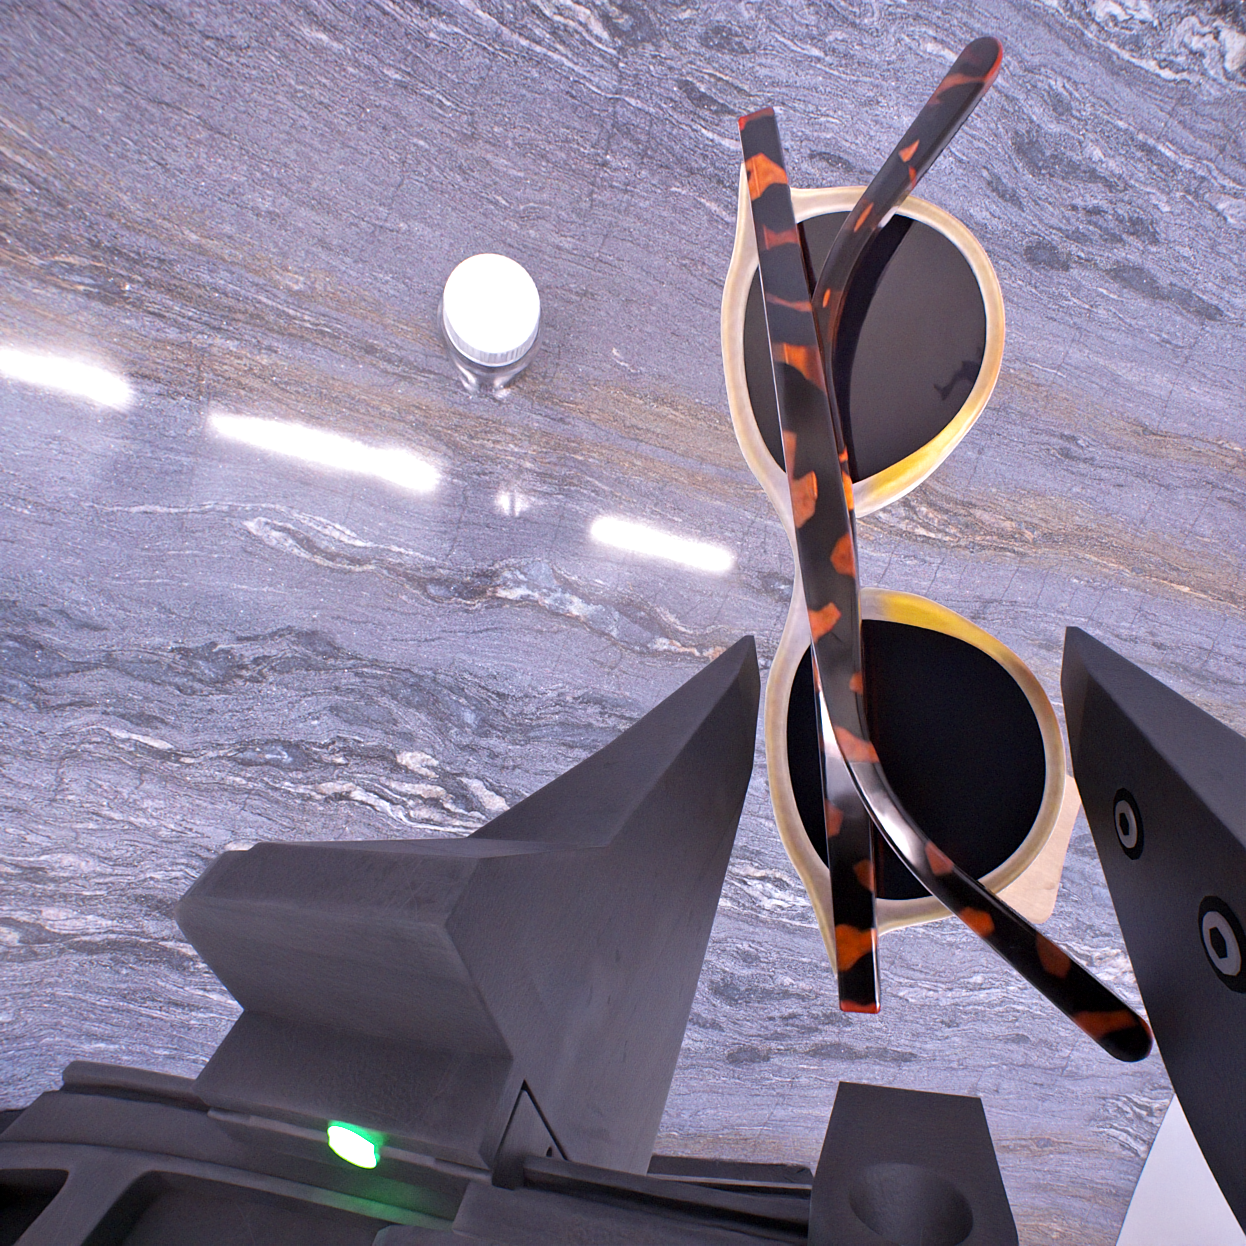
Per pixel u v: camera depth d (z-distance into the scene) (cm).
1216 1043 7.4
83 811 34.2
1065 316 38.5
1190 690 45.5
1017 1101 50.3
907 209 12.3
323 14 29.5
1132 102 36.8
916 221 12.3
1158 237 38.6
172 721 34.1
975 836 12.0
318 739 35.6
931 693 12.5
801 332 11.4
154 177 29.5
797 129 33.9
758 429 13.5
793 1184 45.9
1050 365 39.0
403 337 32.6
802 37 33.1
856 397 13.0
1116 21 35.8
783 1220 5.7
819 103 33.9
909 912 12.0
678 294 34.5
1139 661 44.2
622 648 37.7
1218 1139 7.7
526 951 6.6
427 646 35.7
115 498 31.7
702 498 36.8
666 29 31.9
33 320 29.7
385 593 34.8
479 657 36.3
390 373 32.8
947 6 34.1
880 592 12.7
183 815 35.1
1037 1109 50.9
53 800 33.8
